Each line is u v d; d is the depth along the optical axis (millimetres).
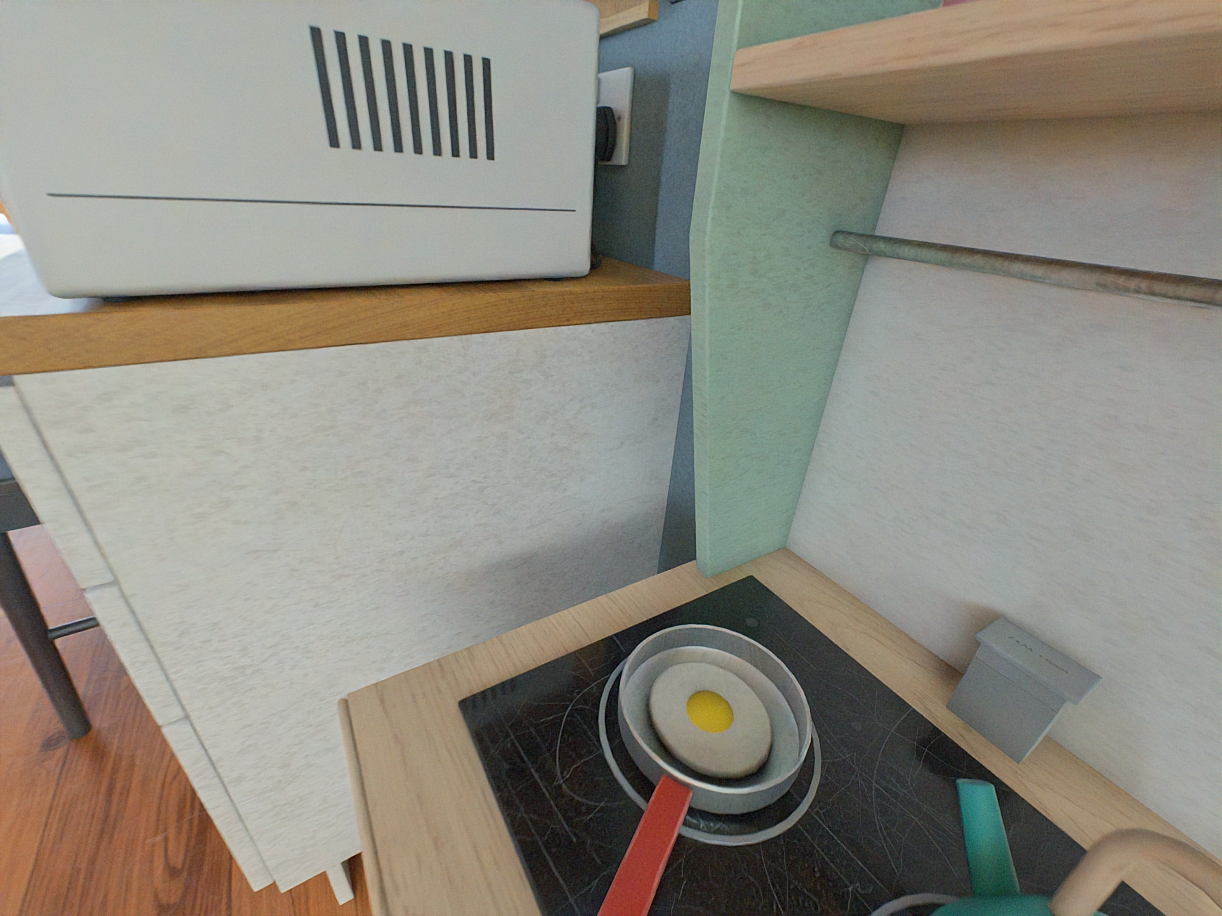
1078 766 283
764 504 394
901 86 193
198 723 443
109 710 862
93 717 850
